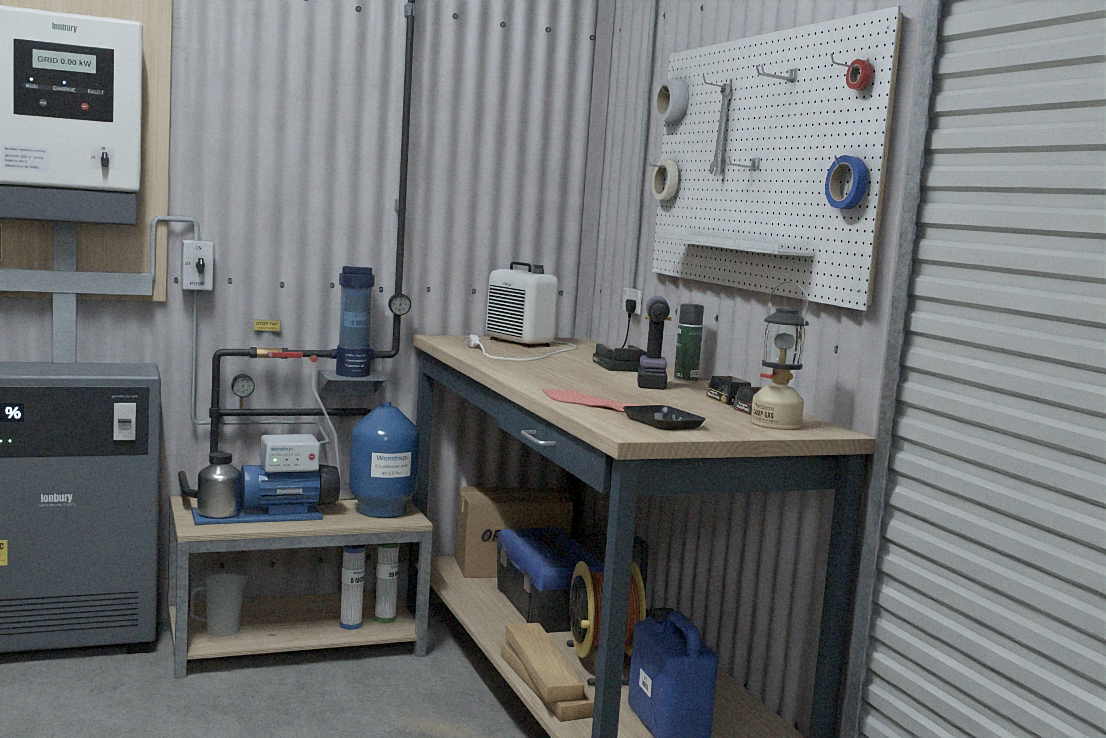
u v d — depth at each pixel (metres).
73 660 3.107
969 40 2.076
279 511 3.191
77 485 3.034
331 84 3.353
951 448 2.093
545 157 3.645
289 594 3.558
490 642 2.978
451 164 3.527
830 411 2.539
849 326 2.460
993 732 1.987
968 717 2.045
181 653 3.033
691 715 2.448
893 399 2.218
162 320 3.282
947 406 2.104
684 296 3.160
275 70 3.287
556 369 3.005
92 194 3.002
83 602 3.088
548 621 3.061
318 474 3.215
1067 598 1.847
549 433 2.488
